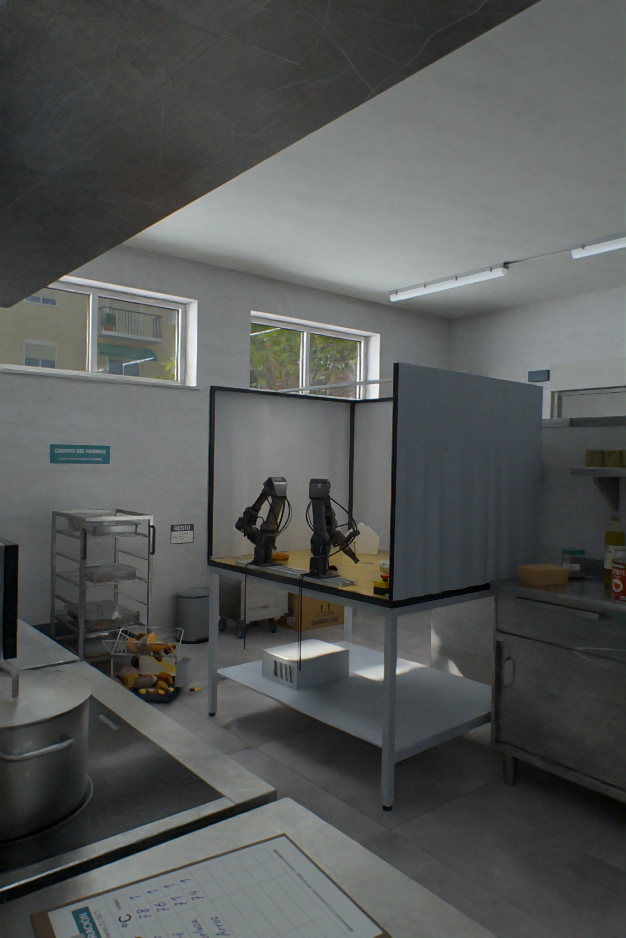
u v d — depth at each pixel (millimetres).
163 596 5109
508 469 3108
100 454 4771
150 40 244
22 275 569
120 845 869
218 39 243
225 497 3658
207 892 771
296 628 5350
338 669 3513
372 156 3367
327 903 756
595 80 2664
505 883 2197
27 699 937
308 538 4067
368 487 4174
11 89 279
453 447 2830
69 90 279
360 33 238
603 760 2533
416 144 3231
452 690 3367
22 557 4455
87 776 1012
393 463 2611
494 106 2873
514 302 6359
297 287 5857
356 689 3354
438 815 2611
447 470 2811
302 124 304
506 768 2864
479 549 2968
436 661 3991
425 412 2697
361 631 5402
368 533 3843
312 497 2906
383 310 6528
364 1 221
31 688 976
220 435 3630
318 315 6013
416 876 2225
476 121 3002
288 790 2785
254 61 256
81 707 966
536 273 5378
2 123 308
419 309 6729
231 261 5212
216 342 5355
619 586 2473
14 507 4416
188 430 5213
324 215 4193
